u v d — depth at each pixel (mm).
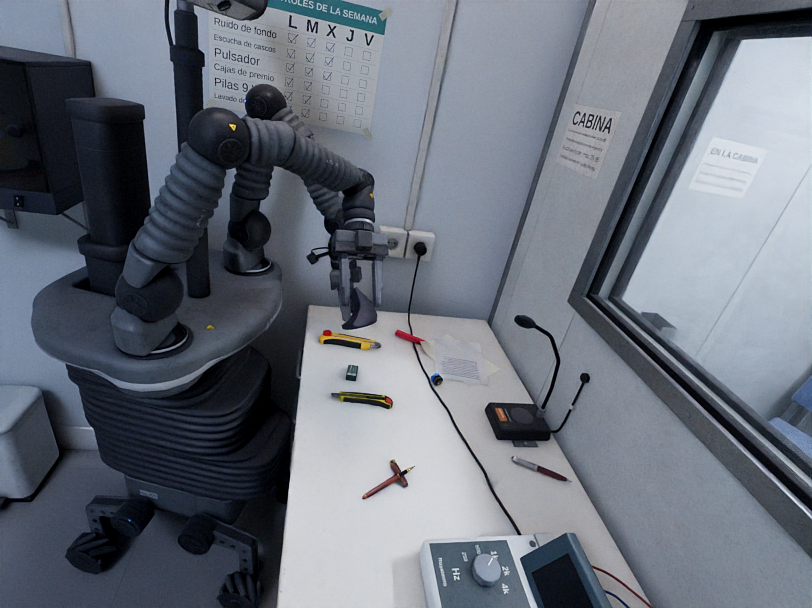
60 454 1497
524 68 1152
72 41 966
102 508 1149
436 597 596
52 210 918
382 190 1260
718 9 677
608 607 564
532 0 1074
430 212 1317
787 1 569
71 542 1272
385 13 1039
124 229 888
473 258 1421
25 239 1170
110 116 780
